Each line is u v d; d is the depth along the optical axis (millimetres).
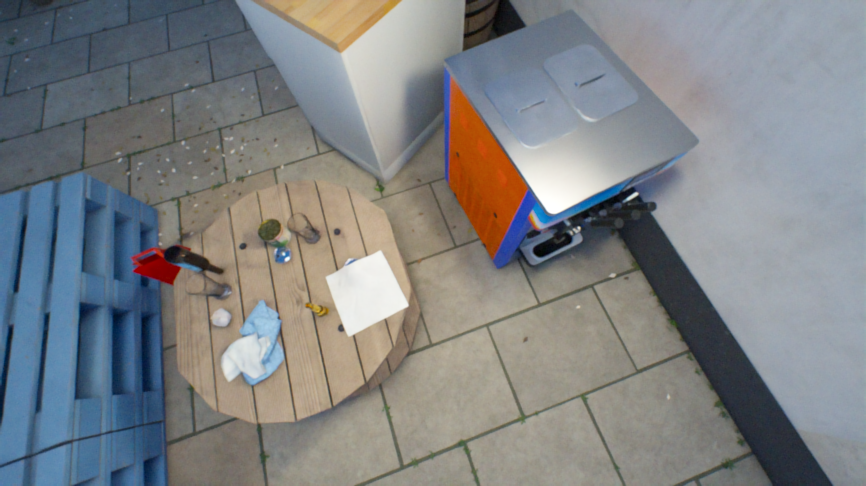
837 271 911
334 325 1099
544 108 1018
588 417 1458
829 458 1099
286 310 1123
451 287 1694
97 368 1319
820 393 1059
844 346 953
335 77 1261
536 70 1076
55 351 1231
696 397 1470
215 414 1519
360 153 1787
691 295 1427
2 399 1290
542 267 1714
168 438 1490
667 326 1584
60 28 2551
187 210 1918
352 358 1059
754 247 1107
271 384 1039
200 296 1153
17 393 1182
